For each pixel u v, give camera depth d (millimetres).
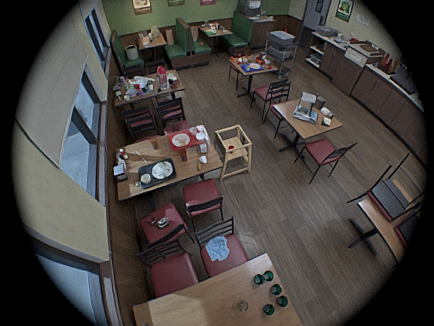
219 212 2522
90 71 2257
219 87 4440
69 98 1441
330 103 4069
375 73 3406
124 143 3064
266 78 4707
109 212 1661
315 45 5015
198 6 4863
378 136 3425
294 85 4512
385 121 3532
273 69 3521
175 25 5022
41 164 933
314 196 2653
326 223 2398
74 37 1777
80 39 2049
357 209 2503
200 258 2163
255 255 2179
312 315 1745
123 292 1358
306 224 2401
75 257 1058
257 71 3462
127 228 1997
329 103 4068
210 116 3774
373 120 3730
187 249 2227
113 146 2425
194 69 5023
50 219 875
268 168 2969
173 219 1982
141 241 2277
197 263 2128
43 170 939
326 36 4465
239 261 1722
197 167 2095
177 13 4810
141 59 4525
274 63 4868
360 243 2204
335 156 2352
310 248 2208
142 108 2663
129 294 1442
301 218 2454
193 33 5031
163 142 2337
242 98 4155
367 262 2046
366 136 3421
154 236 1868
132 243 1983
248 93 4185
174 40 5348
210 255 1757
